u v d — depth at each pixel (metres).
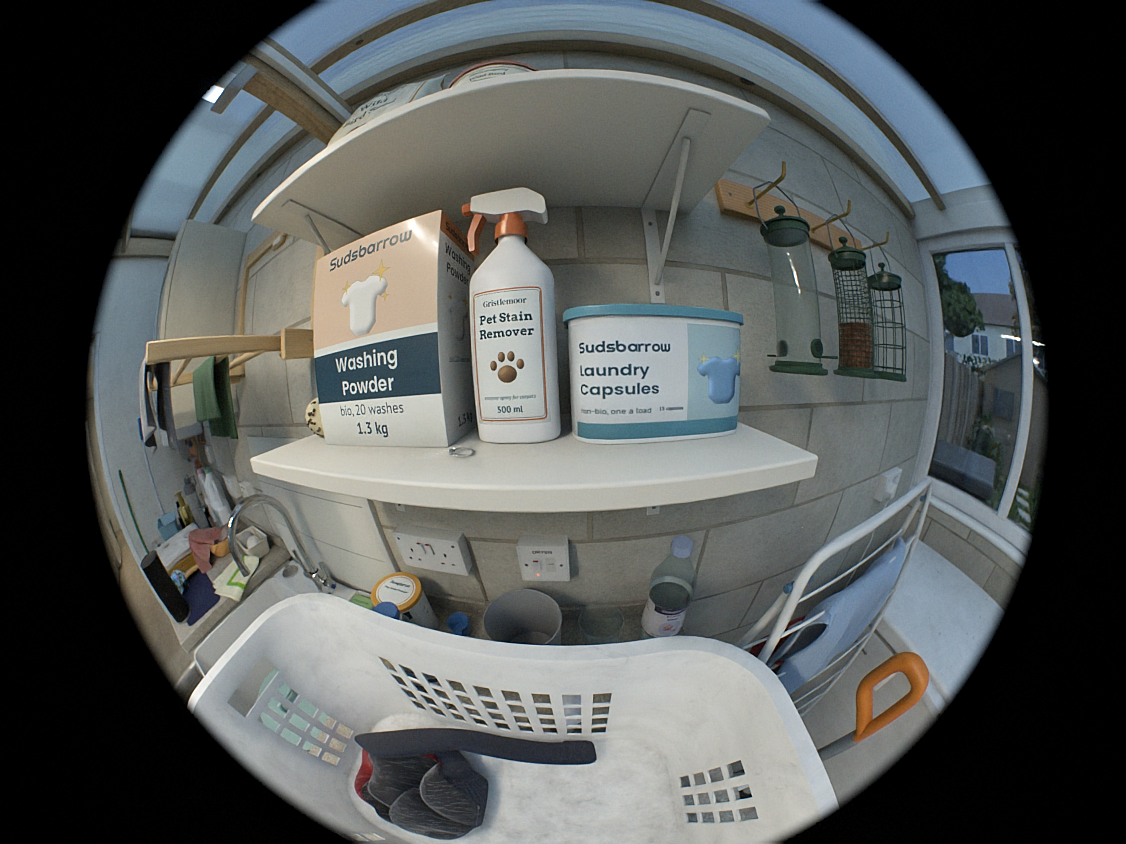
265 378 0.364
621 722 0.171
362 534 0.423
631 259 0.324
